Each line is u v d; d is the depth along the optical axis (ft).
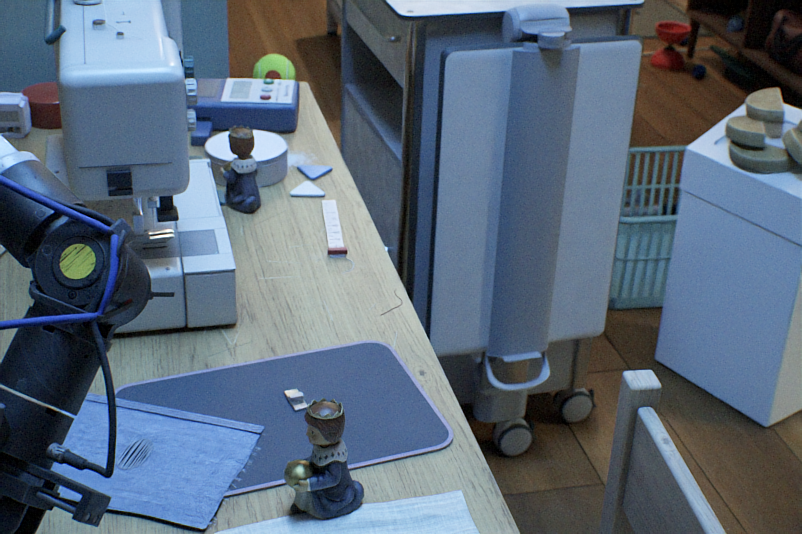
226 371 4.119
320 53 14.570
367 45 7.960
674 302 8.596
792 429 8.234
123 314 2.711
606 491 3.951
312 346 4.291
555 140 6.657
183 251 4.464
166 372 4.118
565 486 7.619
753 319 8.056
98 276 2.568
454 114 6.467
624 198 10.470
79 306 2.565
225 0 8.227
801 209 7.505
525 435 7.790
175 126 3.964
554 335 7.368
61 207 2.567
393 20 6.823
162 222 4.542
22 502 2.488
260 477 3.635
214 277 4.256
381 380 4.105
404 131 6.797
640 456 3.688
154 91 3.889
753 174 7.754
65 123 3.894
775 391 8.084
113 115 3.896
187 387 4.029
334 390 4.044
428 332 7.102
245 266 4.779
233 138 5.078
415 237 7.134
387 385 4.080
